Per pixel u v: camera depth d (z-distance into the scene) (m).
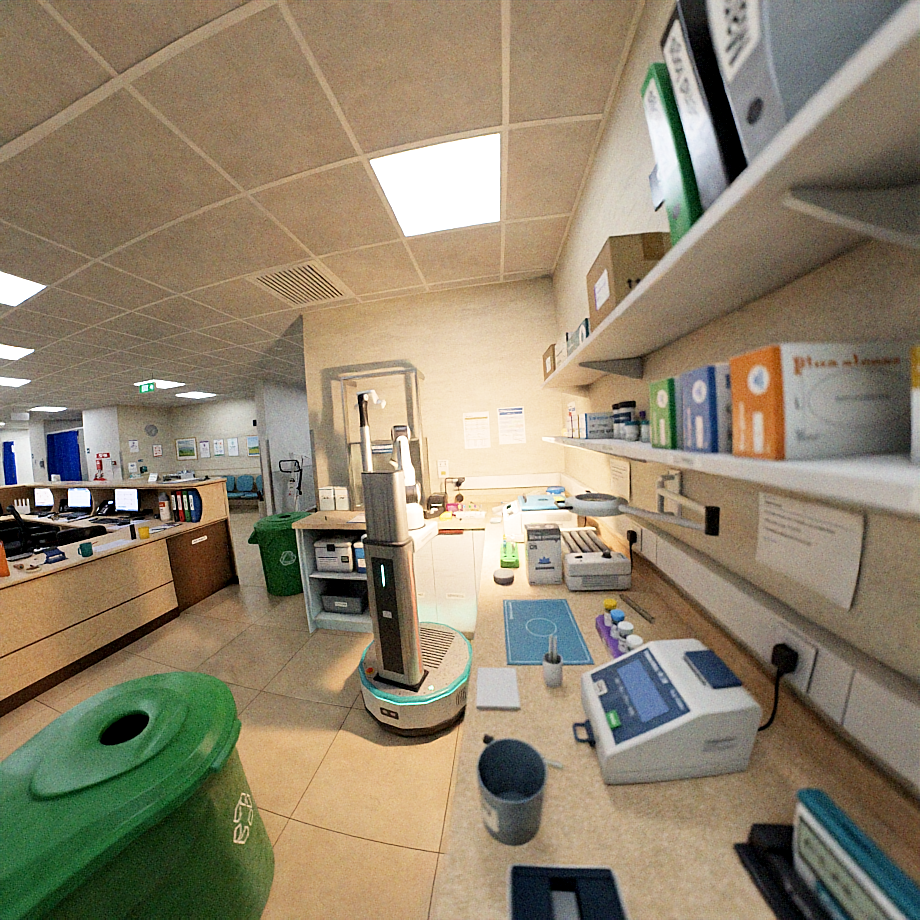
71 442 6.283
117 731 0.714
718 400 0.368
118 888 0.392
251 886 0.586
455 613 1.986
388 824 0.906
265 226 1.488
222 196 1.231
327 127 0.985
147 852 0.417
